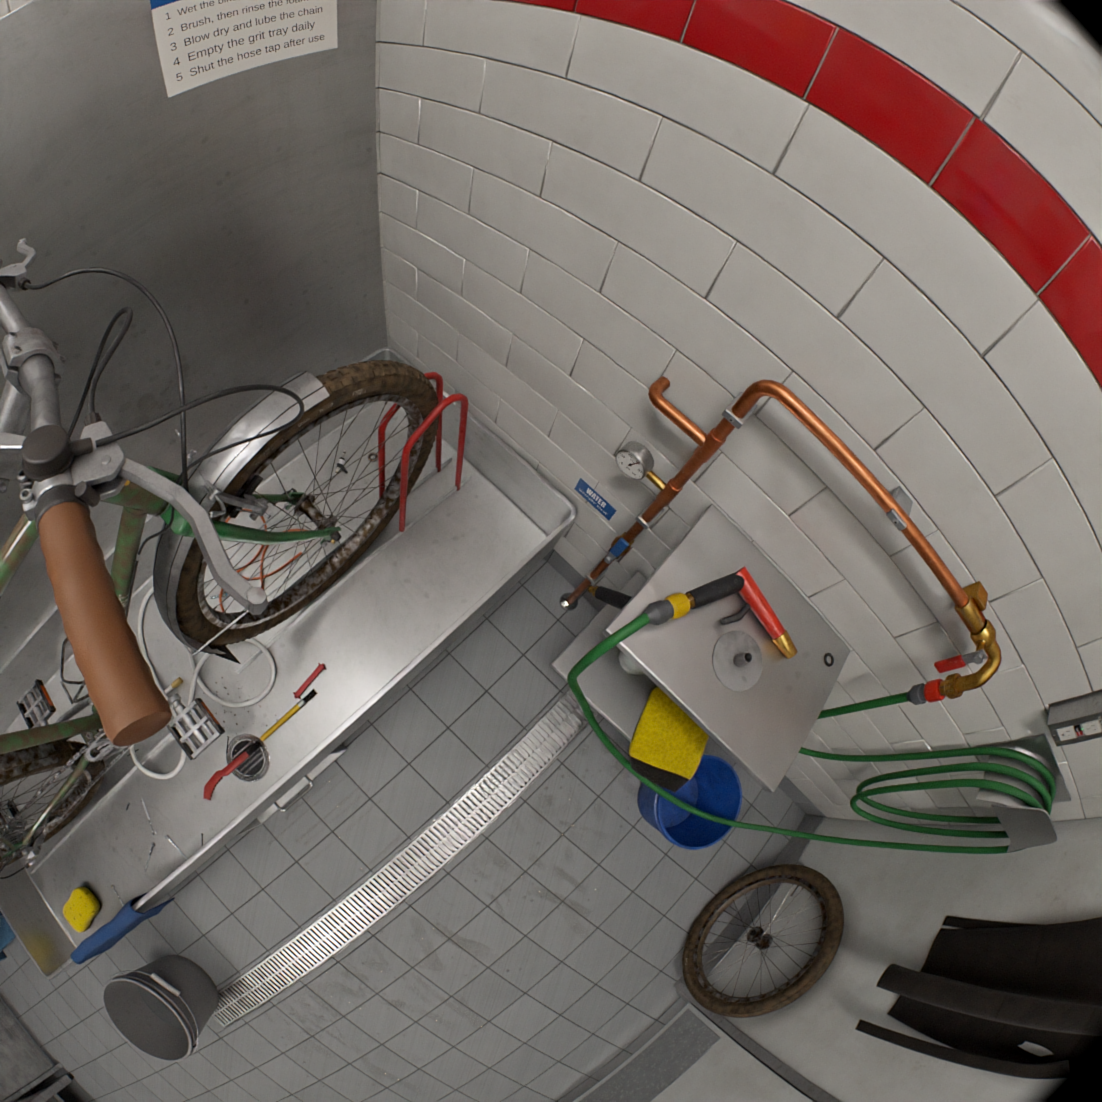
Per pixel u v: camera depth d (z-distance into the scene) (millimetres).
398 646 1121
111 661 146
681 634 684
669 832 1144
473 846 1131
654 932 1059
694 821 1169
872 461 491
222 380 890
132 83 282
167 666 1007
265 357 944
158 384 753
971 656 412
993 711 476
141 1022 563
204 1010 676
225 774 927
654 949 1034
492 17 369
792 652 667
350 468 1290
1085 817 296
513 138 534
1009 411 294
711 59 282
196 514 215
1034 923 252
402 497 1067
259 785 939
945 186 214
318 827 1093
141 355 673
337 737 876
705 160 391
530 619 1408
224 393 244
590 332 734
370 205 818
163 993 598
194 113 398
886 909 645
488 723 1275
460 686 1306
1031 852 382
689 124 367
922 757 642
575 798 1215
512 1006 927
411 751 1217
